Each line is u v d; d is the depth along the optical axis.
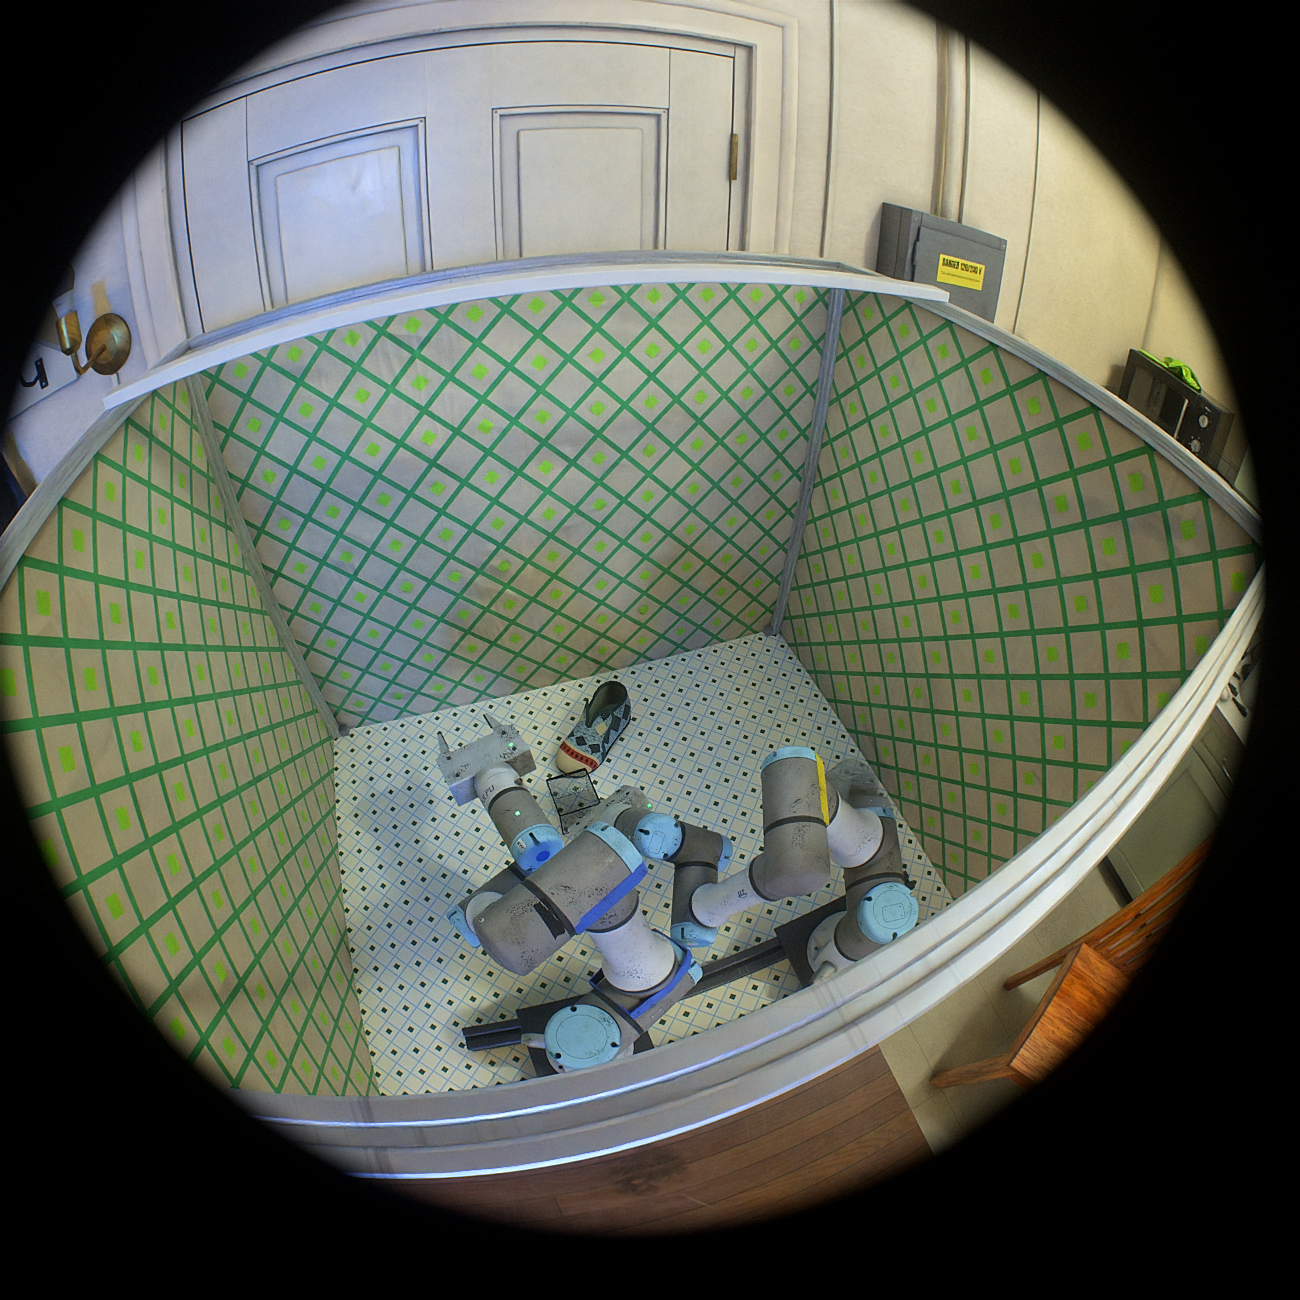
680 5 0.540
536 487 0.944
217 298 0.639
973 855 0.785
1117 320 1.271
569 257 0.704
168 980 0.283
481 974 0.772
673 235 0.841
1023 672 0.667
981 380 0.641
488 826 0.993
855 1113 1.011
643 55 0.609
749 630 1.364
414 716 1.178
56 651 0.284
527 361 0.804
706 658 1.320
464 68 0.554
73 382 0.574
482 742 0.784
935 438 0.762
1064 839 0.106
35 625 0.258
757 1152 0.956
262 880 0.572
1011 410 0.604
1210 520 0.340
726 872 0.929
